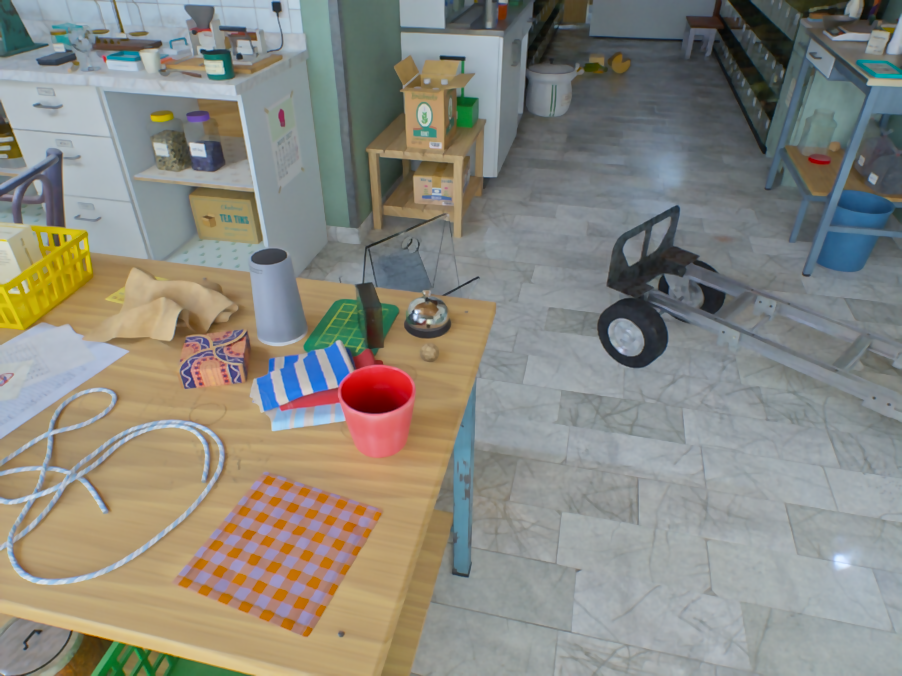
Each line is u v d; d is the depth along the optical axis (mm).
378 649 676
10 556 763
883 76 2417
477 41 3309
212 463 894
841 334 2119
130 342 1131
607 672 1448
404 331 1159
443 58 3239
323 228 3124
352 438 905
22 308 1217
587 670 1451
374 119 3166
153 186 2718
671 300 2228
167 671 1238
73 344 1124
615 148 4342
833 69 2912
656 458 1987
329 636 688
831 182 3124
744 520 1794
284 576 746
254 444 924
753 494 1870
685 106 5162
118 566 756
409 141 3062
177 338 1141
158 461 897
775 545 1726
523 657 1476
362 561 764
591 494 1869
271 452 911
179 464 892
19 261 1210
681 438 2059
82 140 2502
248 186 2499
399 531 799
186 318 1118
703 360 2398
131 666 1263
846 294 2784
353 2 2730
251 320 1189
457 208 3148
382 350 1111
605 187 3779
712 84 5728
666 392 2246
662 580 1638
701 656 1478
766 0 4703
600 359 2403
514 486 1894
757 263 3014
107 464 893
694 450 2015
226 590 732
